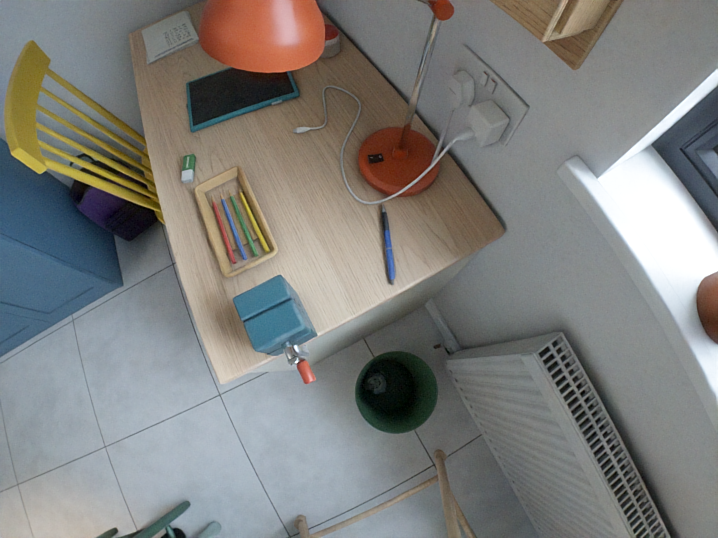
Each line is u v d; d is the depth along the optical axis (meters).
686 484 0.321
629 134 0.262
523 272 0.560
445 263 0.510
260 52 0.248
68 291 1.047
